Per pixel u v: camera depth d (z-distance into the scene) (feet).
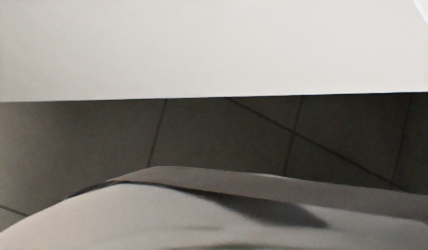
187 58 3.652
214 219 0.393
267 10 3.228
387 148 7.305
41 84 4.344
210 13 3.386
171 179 0.432
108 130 5.757
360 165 7.120
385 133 7.291
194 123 6.159
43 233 0.411
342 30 3.122
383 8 2.960
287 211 0.404
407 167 7.450
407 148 7.449
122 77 3.972
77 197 0.444
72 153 5.604
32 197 5.443
